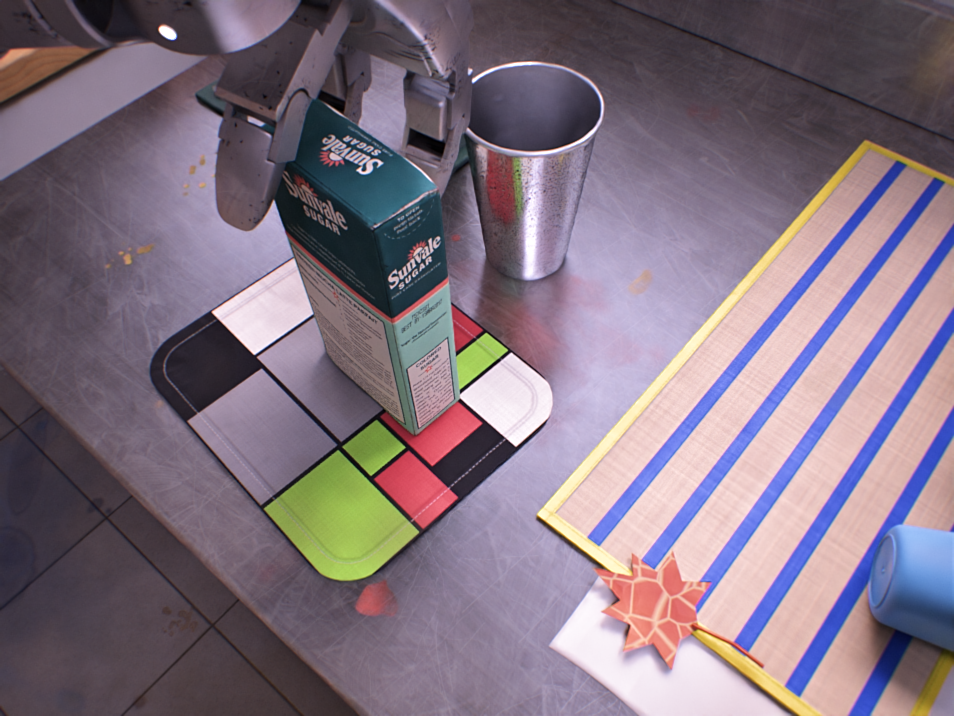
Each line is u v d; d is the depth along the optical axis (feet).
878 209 1.826
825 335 1.616
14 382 5.017
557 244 1.649
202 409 1.551
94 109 2.539
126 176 1.971
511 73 1.541
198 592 4.189
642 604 1.295
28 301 1.736
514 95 1.579
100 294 1.743
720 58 2.204
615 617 1.281
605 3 2.380
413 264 1.141
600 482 1.434
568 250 1.787
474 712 1.222
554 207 1.527
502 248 1.652
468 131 1.413
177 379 1.594
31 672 3.962
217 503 1.440
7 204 1.922
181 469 1.483
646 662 1.259
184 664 3.972
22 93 2.328
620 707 1.221
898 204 1.834
